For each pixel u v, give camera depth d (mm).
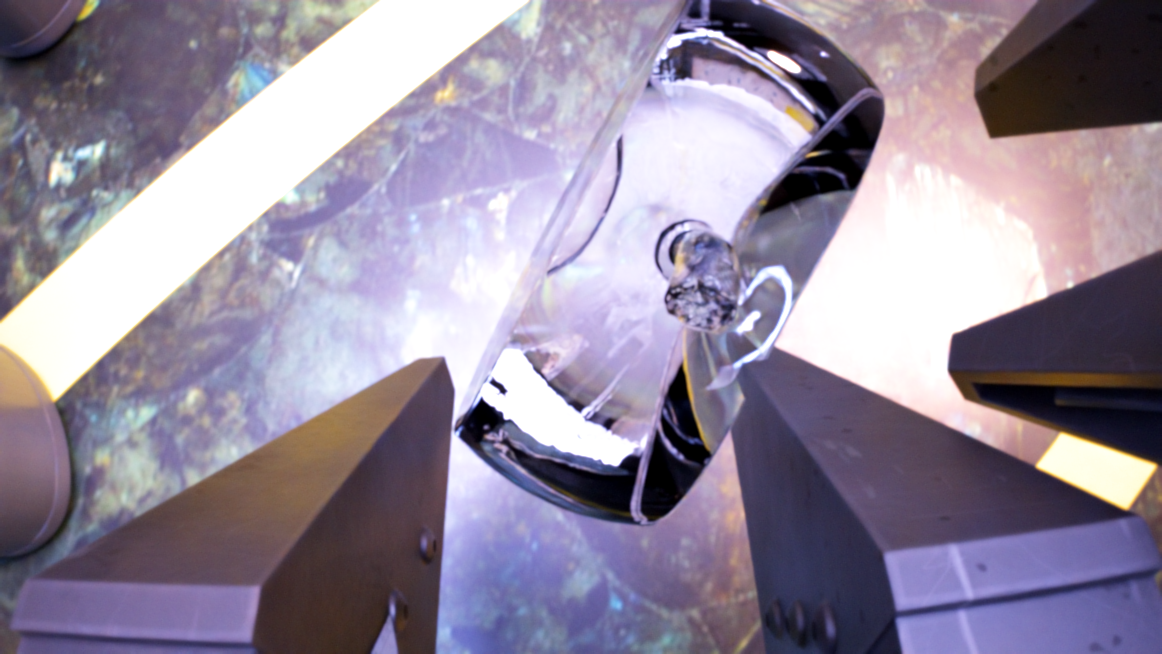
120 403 262
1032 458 264
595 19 302
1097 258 283
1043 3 96
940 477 76
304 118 289
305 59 295
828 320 274
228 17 300
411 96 292
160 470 256
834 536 78
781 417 102
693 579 252
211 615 64
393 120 289
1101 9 85
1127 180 292
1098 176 292
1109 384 71
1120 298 69
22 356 264
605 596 251
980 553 62
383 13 300
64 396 262
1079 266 282
